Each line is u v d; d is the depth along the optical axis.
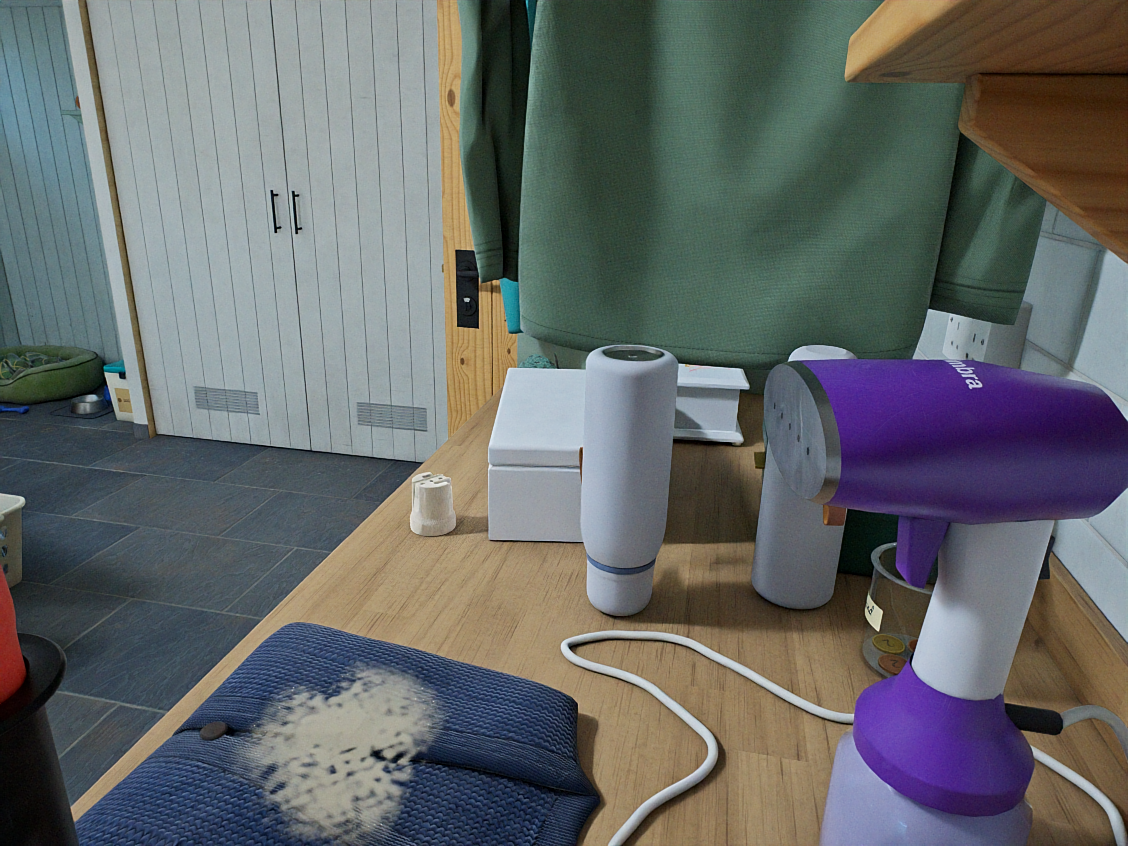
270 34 2.868
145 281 3.326
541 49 0.636
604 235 0.684
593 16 0.640
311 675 0.499
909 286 0.635
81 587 2.348
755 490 0.907
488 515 0.826
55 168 4.097
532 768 0.461
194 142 3.071
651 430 0.579
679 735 0.518
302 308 3.208
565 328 0.710
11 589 2.326
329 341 3.231
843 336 0.661
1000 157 0.345
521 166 0.693
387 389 3.246
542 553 0.750
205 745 0.438
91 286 4.288
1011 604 0.343
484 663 0.586
